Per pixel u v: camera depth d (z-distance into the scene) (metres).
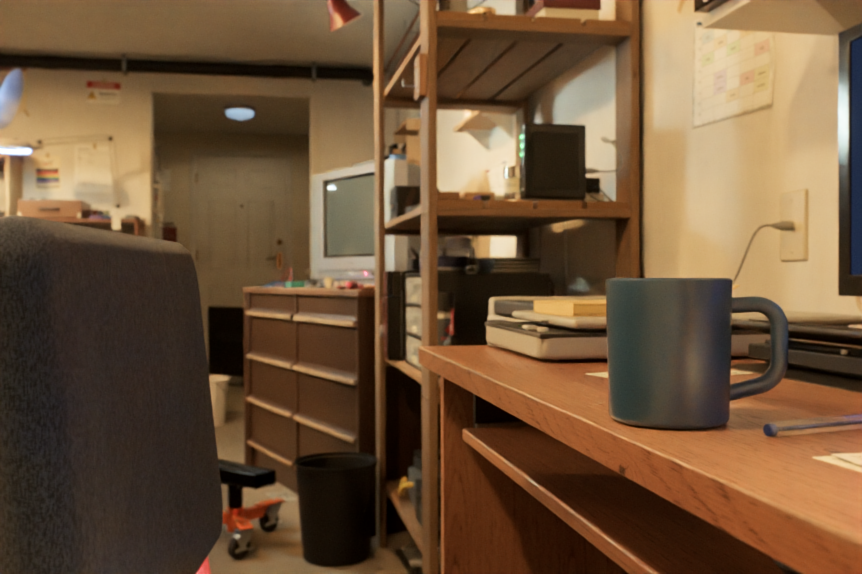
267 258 7.713
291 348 3.308
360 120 5.413
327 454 2.670
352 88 5.402
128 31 4.503
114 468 0.507
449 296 2.050
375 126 2.683
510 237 2.995
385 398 2.635
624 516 0.699
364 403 2.734
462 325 2.130
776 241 1.441
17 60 4.848
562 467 0.880
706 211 1.668
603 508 0.724
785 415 0.593
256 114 6.792
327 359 2.994
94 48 4.832
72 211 4.811
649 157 1.913
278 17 4.271
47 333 0.430
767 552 0.369
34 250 0.431
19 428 0.420
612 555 0.633
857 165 0.923
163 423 0.628
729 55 1.581
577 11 2.013
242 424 4.877
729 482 0.401
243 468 2.669
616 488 0.792
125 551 0.509
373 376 2.749
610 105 2.126
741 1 1.145
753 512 0.379
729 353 0.549
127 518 0.522
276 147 7.776
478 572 1.195
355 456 2.662
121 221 4.849
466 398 1.190
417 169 3.243
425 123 1.856
